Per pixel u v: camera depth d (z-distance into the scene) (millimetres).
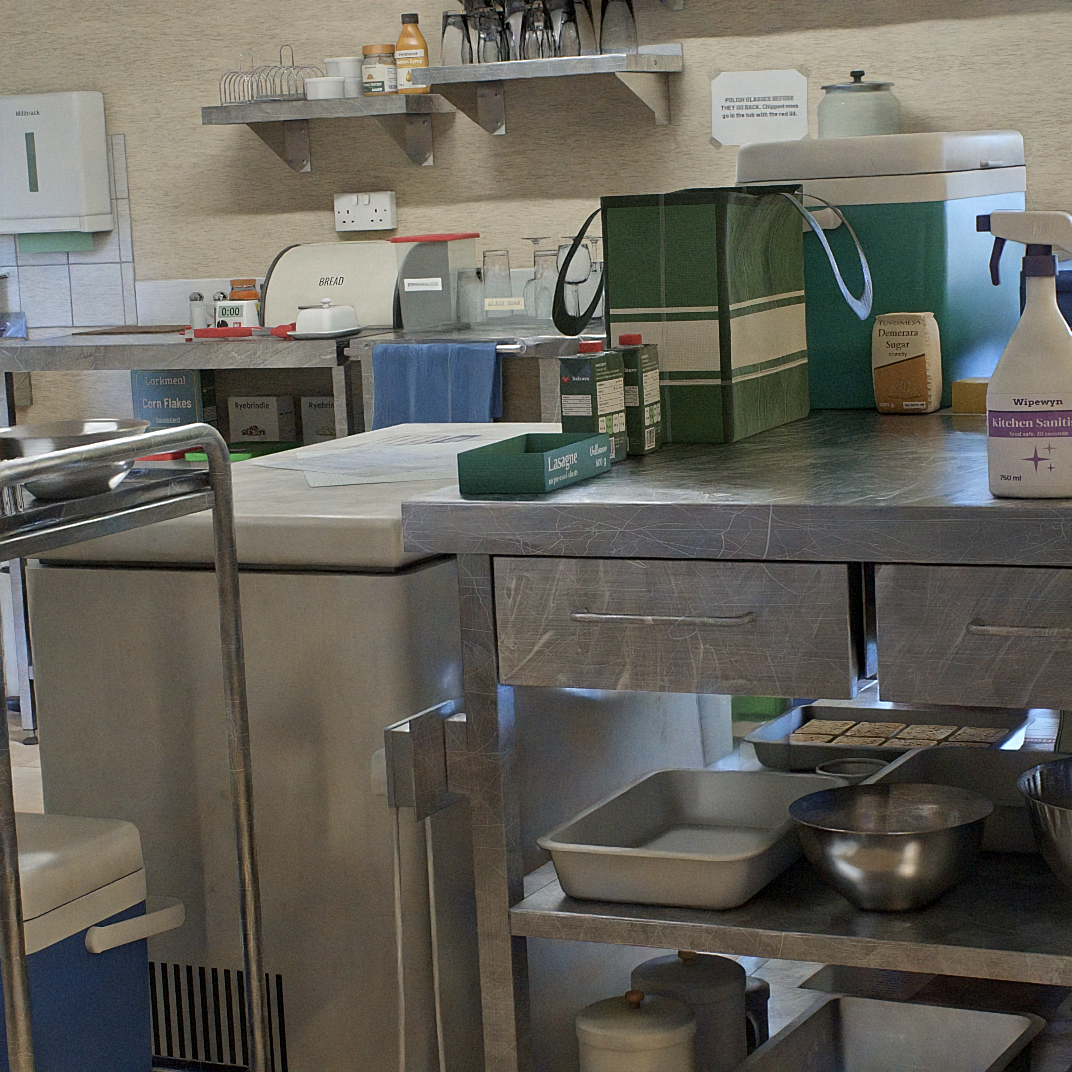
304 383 6188
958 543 2476
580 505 2641
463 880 3133
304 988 3125
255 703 3096
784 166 3415
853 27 5489
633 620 2613
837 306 3414
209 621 3107
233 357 5533
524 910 2785
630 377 3011
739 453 2993
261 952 3031
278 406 6051
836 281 3409
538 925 2780
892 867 2648
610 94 5746
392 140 5994
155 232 6305
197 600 3110
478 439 3786
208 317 6267
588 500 2647
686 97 5671
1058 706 2478
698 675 2634
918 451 2922
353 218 6028
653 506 2607
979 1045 2941
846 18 5493
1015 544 2453
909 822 2822
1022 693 2492
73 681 3205
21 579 5903
